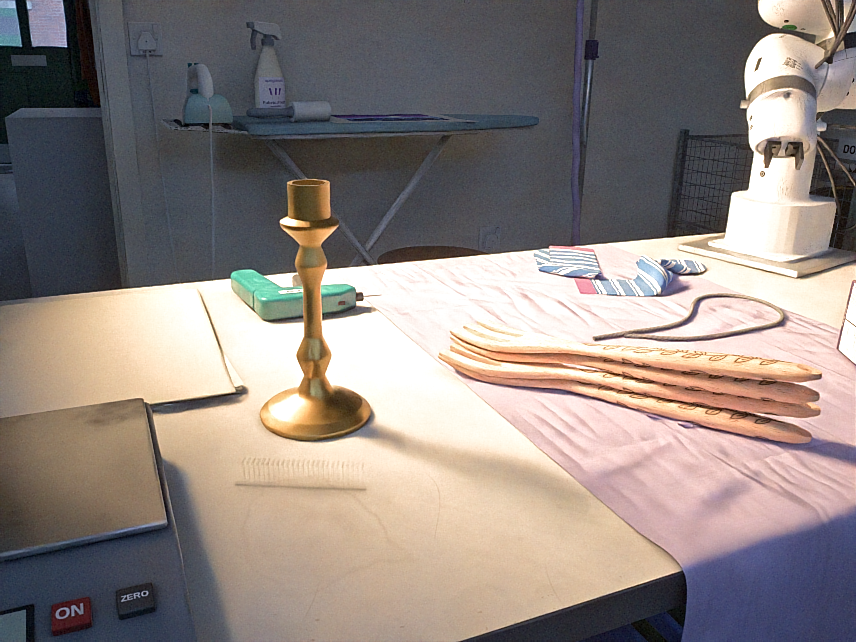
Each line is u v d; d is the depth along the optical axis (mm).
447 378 652
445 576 403
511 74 2511
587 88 2439
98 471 411
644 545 432
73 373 627
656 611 411
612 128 2742
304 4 2175
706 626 422
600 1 2560
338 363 679
